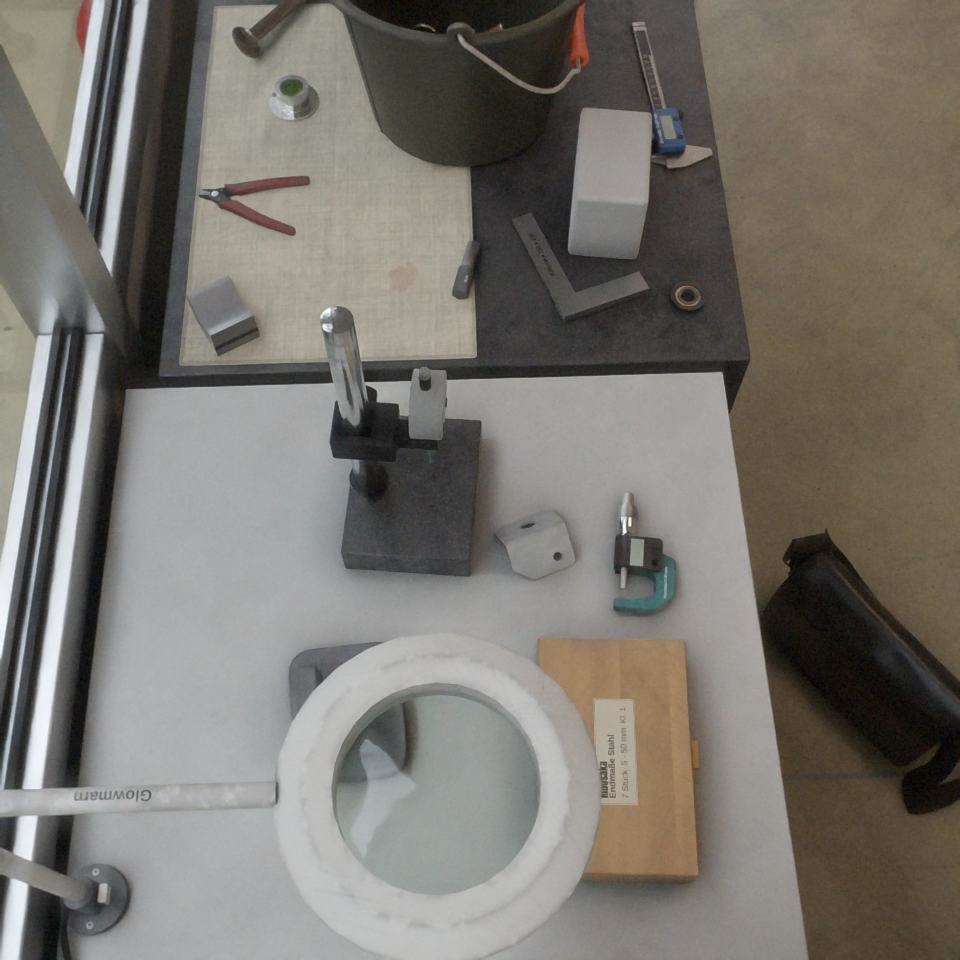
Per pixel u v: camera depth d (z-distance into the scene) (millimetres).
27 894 923
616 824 952
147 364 1294
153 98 1431
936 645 2005
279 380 1236
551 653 1018
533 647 1066
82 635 1068
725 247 1294
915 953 1784
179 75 1571
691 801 961
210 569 1101
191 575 1098
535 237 1295
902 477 2150
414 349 1234
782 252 2381
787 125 2535
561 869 588
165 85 1493
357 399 940
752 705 1041
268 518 1125
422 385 923
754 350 2275
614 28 1446
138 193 1300
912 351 2273
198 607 1084
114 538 1116
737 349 1234
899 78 2596
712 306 1259
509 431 1167
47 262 1058
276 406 1181
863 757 1918
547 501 1132
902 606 2037
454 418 1174
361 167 1344
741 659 1061
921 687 1743
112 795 607
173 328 1247
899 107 2557
